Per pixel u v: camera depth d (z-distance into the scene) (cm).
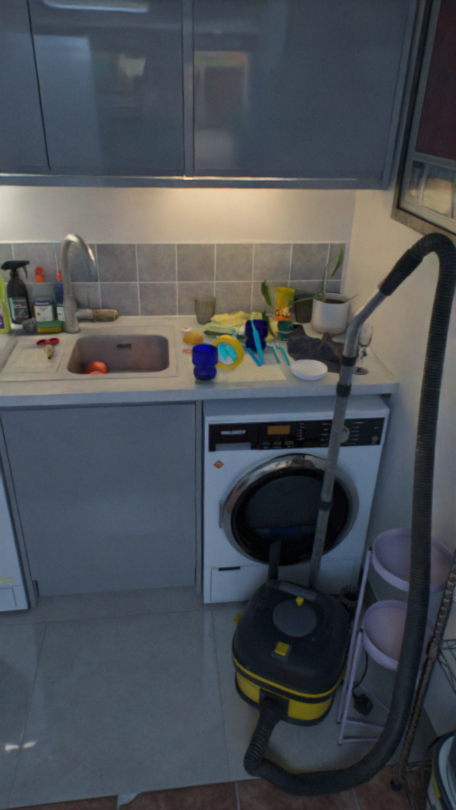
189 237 216.3
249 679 165.2
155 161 168.3
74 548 200.7
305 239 221.9
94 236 212.2
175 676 188.4
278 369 187.8
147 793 157.6
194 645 199.0
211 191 209.3
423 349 164.3
